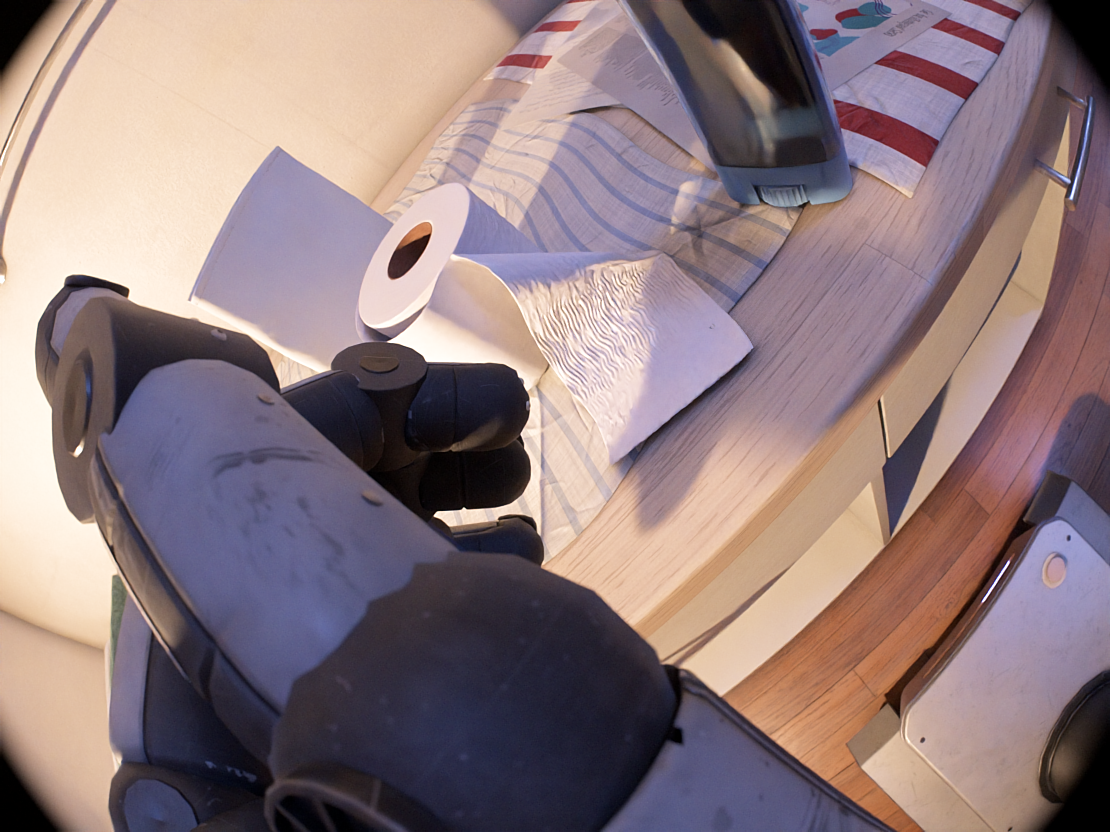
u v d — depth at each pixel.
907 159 0.154
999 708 0.349
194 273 0.484
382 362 0.122
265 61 0.380
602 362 0.223
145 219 0.409
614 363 0.219
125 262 0.421
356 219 0.352
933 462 0.713
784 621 0.798
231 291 0.263
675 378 0.197
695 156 0.231
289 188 0.307
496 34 0.480
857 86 0.180
